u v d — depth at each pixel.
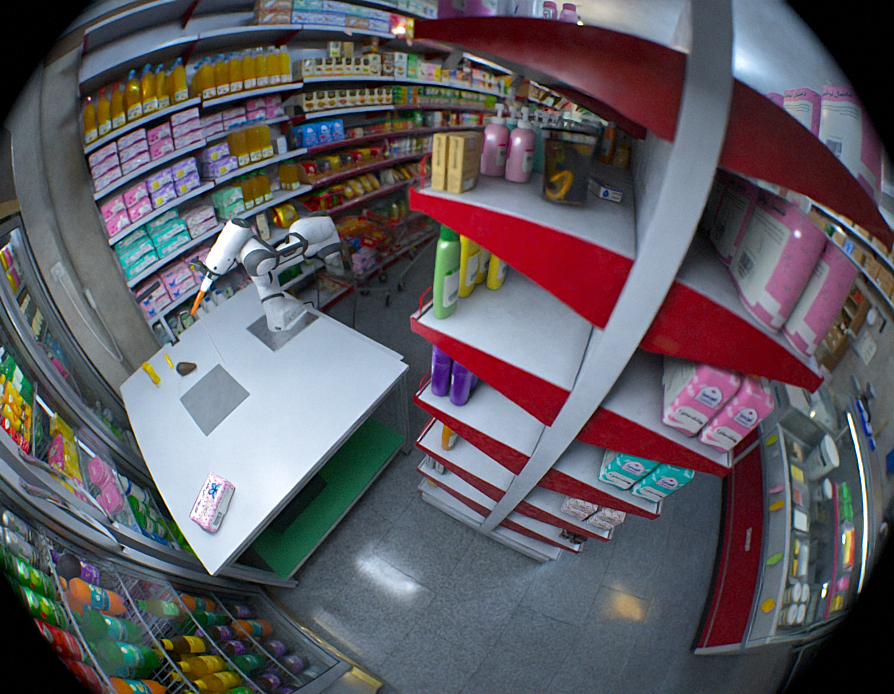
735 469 1.423
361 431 1.662
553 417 0.663
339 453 1.554
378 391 1.182
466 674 0.894
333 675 0.610
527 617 1.121
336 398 1.146
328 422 1.067
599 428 0.601
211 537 0.690
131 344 1.449
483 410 0.922
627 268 0.388
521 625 1.090
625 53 0.200
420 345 2.502
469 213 0.483
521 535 1.351
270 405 1.096
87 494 0.319
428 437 1.186
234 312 1.500
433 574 1.310
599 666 0.828
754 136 0.158
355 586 1.229
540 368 0.635
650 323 0.411
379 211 2.879
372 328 2.626
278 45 1.236
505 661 0.941
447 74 2.504
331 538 1.408
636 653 0.829
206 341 1.327
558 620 1.090
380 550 1.389
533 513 1.025
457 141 0.435
